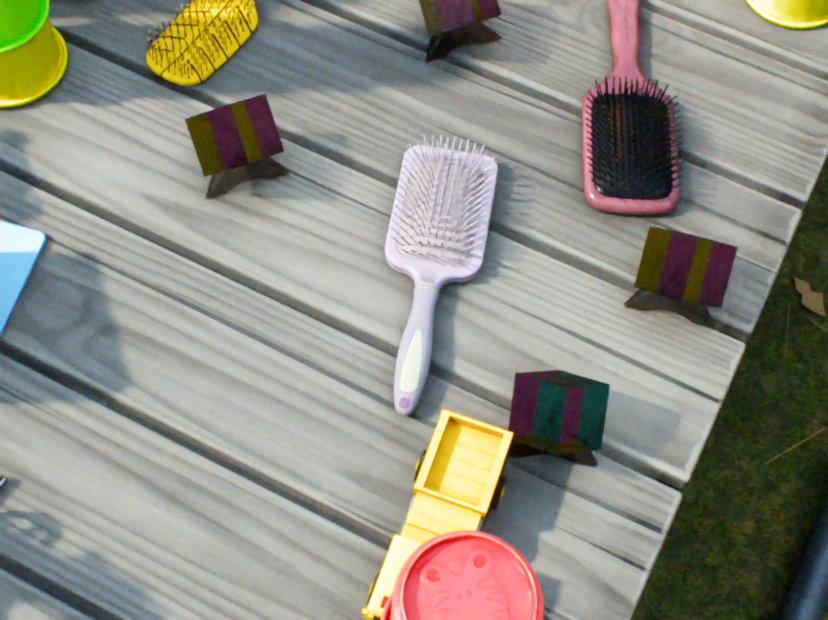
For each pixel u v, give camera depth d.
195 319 1.000
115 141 1.079
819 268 1.656
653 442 0.960
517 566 0.568
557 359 0.991
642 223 1.050
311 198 1.056
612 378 0.984
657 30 1.146
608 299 1.017
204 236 1.037
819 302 1.627
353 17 1.156
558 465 0.949
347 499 0.933
